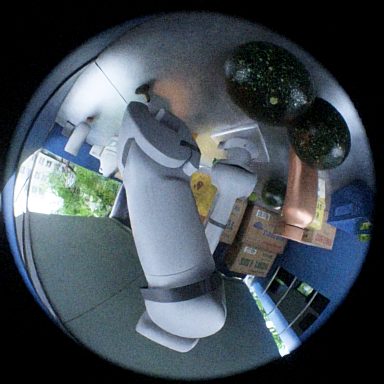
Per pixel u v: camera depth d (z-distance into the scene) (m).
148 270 0.062
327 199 0.208
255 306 0.629
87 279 0.395
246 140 0.225
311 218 0.099
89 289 0.330
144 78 0.137
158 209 0.069
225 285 1.060
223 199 0.247
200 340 0.252
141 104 0.094
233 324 0.407
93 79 0.102
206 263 0.069
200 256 0.068
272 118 0.072
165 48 0.061
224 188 0.248
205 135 0.308
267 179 0.385
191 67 0.103
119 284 0.558
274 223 0.776
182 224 0.071
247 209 1.014
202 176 0.545
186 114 0.243
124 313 0.321
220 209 0.246
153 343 0.171
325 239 0.226
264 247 0.754
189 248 0.066
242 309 0.602
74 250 0.537
